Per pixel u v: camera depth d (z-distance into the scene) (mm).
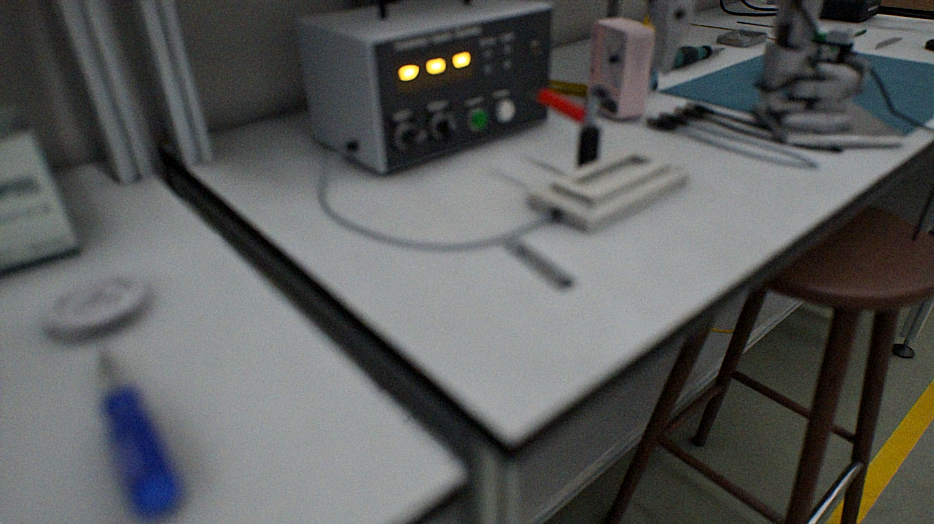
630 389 1389
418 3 868
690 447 1519
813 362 1770
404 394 516
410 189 737
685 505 1379
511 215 672
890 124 875
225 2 882
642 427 1311
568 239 624
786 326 1914
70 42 691
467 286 556
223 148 872
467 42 761
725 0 1732
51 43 768
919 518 1335
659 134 872
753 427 1568
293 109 1013
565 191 663
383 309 529
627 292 541
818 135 813
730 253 592
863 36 1354
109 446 406
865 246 907
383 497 366
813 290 820
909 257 875
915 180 1196
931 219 1199
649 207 679
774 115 885
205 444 405
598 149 709
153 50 738
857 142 805
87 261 613
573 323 505
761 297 1165
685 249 601
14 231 581
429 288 555
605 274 567
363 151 775
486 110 827
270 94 978
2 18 728
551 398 433
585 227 631
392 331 503
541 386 443
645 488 1420
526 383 446
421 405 505
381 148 742
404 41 702
